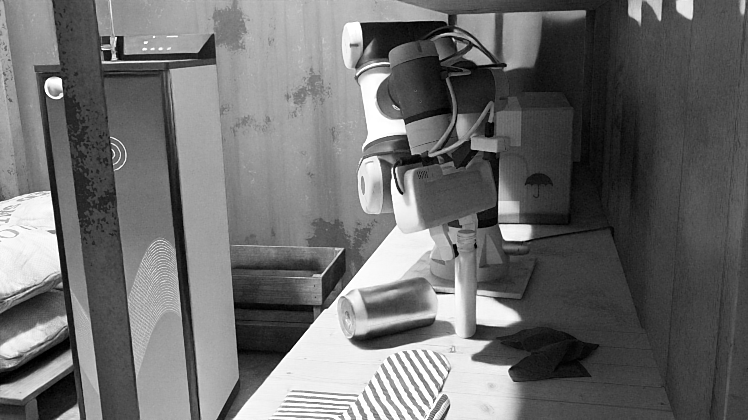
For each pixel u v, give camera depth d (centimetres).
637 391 77.6
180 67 164.9
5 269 192.9
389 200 107.8
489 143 86.5
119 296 49.2
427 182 87.4
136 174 163.0
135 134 160.9
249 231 283.1
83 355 174.1
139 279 168.7
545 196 147.5
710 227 91.6
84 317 171.8
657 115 122.6
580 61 242.0
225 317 200.9
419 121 90.3
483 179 97.9
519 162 146.7
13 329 196.6
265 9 262.5
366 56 114.9
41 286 200.6
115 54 191.8
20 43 285.7
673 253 118.7
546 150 145.3
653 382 79.6
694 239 95.3
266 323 257.3
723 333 74.2
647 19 142.7
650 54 142.1
